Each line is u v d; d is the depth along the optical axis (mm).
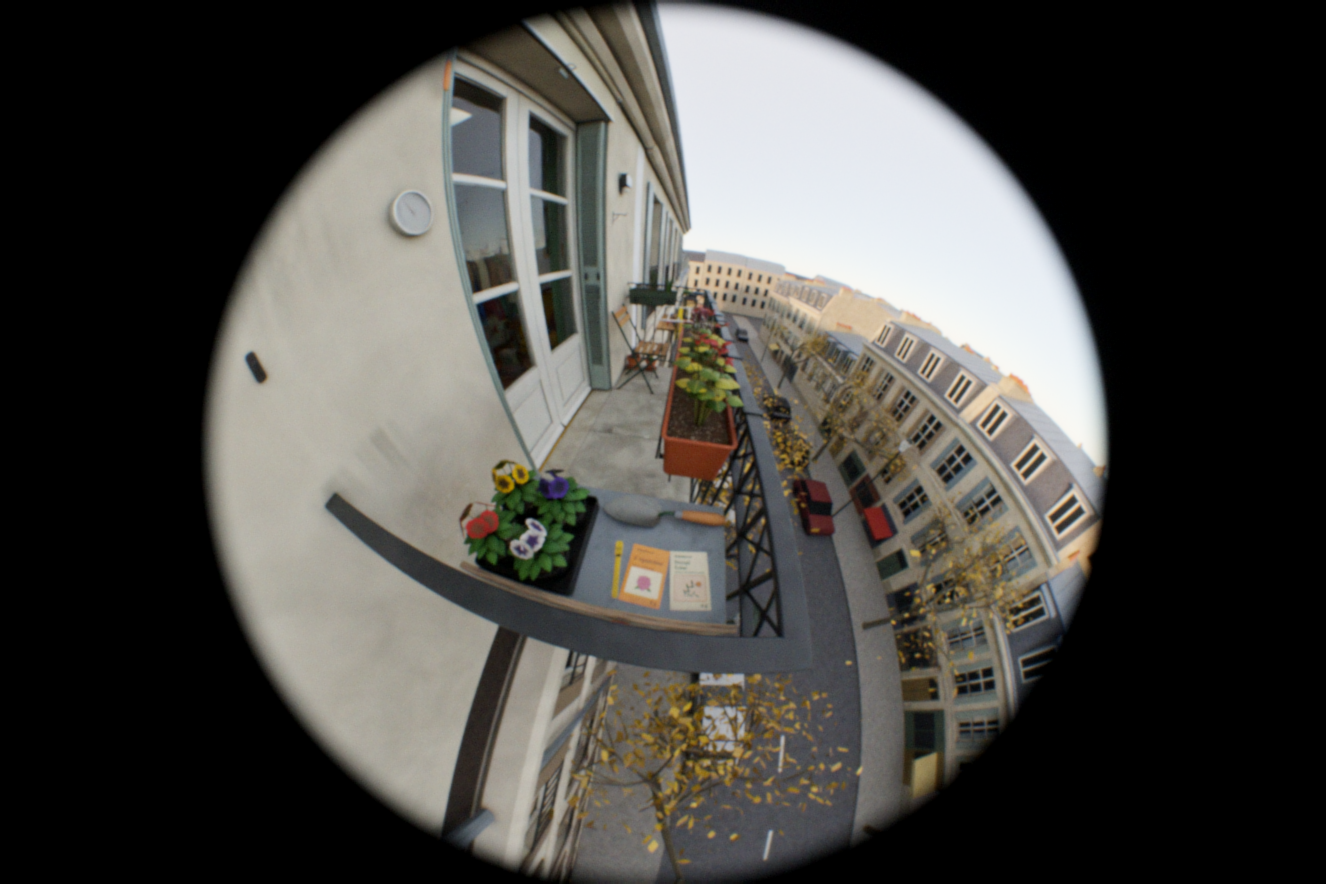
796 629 209
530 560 327
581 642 197
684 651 198
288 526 142
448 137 209
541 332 1355
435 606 520
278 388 121
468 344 604
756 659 189
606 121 771
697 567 445
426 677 399
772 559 280
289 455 156
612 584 413
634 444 1827
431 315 444
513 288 1003
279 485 132
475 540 332
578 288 1672
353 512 242
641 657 192
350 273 198
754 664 185
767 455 418
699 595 404
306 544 175
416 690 340
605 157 984
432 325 458
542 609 217
